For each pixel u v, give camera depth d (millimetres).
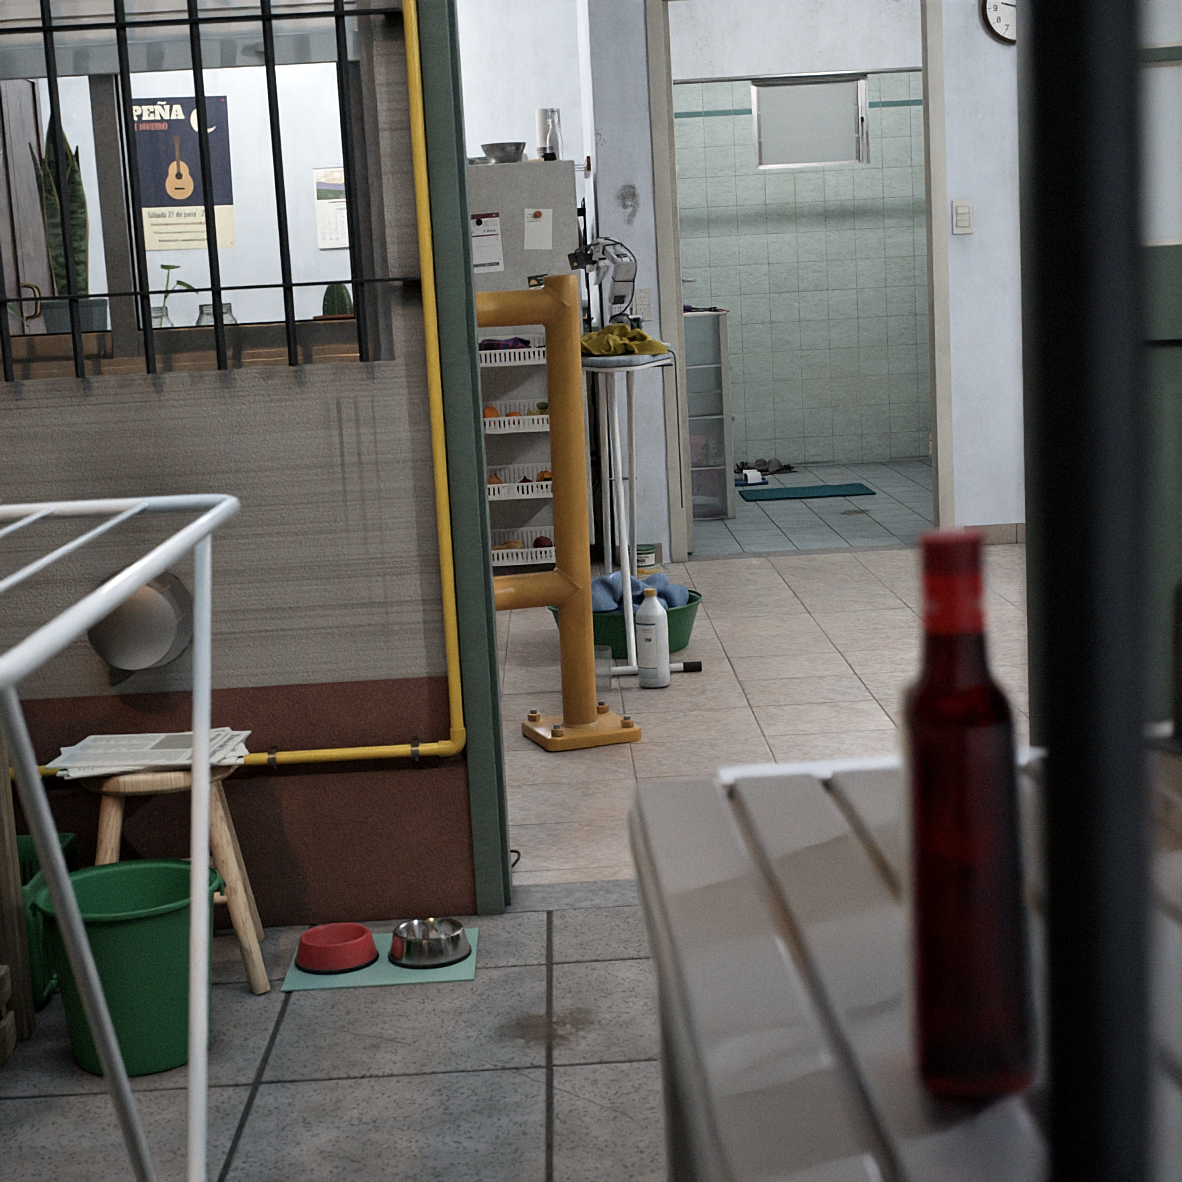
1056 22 272
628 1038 2781
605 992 2963
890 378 10289
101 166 3201
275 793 3316
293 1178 2401
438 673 3290
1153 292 3115
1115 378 278
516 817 3945
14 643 3267
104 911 2894
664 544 7223
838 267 10192
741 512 8584
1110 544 281
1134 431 280
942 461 7188
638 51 6940
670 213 7025
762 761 4283
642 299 7070
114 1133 2558
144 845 3326
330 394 3212
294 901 3347
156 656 3178
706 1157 614
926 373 10289
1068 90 272
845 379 10285
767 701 4864
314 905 3349
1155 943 296
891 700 4801
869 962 741
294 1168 2428
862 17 9994
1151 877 293
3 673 986
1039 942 299
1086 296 276
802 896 822
